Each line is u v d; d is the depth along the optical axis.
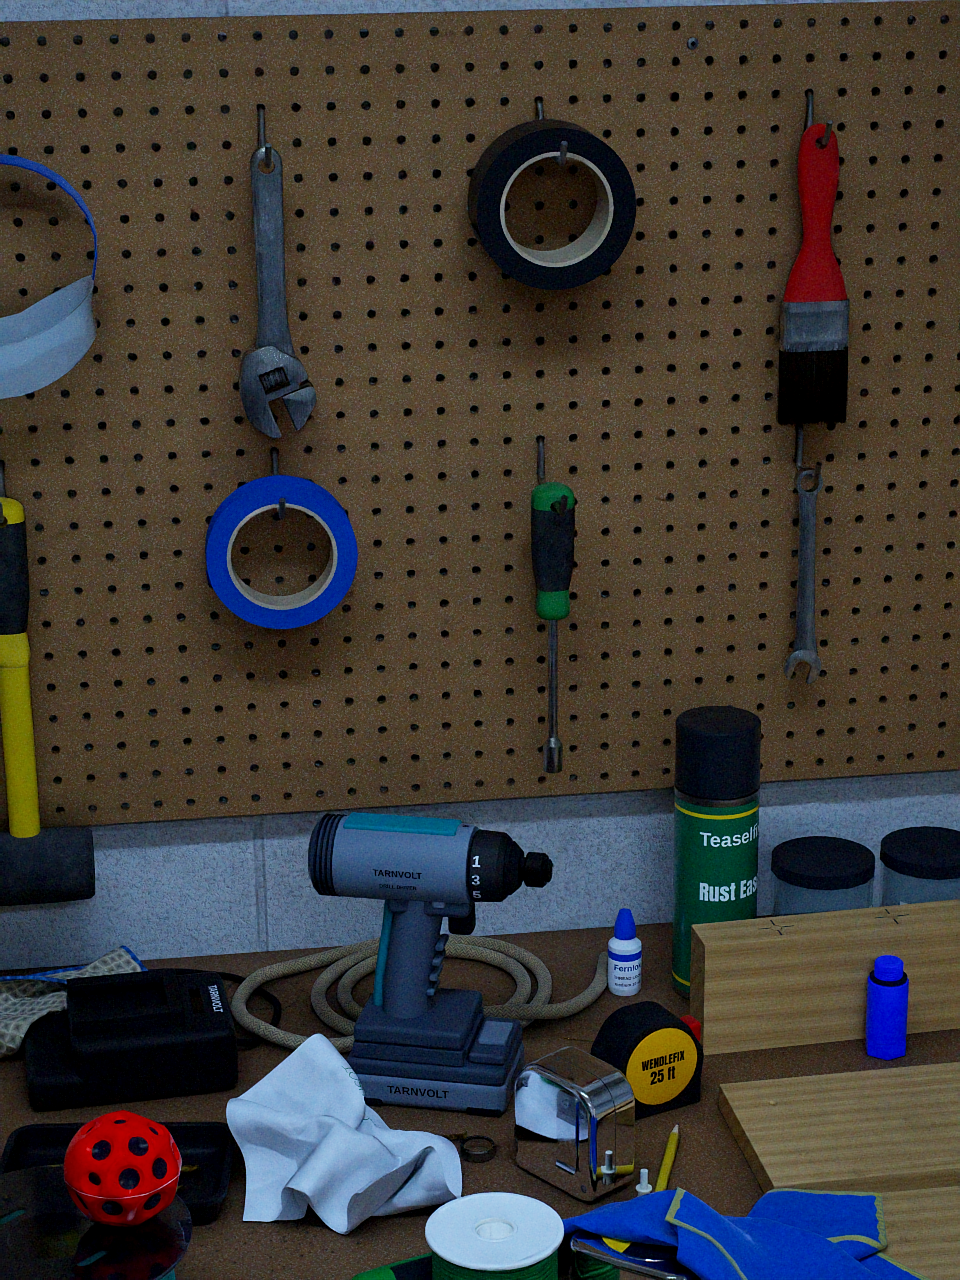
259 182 1.749
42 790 1.919
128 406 1.834
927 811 2.060
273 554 1.885
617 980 1.922
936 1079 1.754
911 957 1.841
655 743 1.979
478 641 1.931
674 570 1.935
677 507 1.919
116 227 1.792
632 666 1.956
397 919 1.741
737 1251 1.501
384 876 1.717
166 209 1.793
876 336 1.899
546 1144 1.650
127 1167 1.425
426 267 1.833
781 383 1.867
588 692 1.957
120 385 1.828
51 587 1.869
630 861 2.036
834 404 1.867
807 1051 1.836
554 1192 1.652
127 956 1.967
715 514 1.926
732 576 1.944
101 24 1.746
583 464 1.898
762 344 1.888
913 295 1.893
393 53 1.781
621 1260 1.485
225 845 1.981
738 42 1.813
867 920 1.843
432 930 1.741
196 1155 1.699
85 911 1.982
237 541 1.878
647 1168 1.680
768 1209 1.590
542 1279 1.448
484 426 1.877
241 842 1.983
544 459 1.892
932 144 1.858
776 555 1.943
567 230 1.839
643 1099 1.736
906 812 2.058
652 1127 1.732
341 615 1.908
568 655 1.945
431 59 1.786
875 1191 1.635
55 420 1.830
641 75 1.811
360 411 1.860
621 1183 1.646
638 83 1.812
